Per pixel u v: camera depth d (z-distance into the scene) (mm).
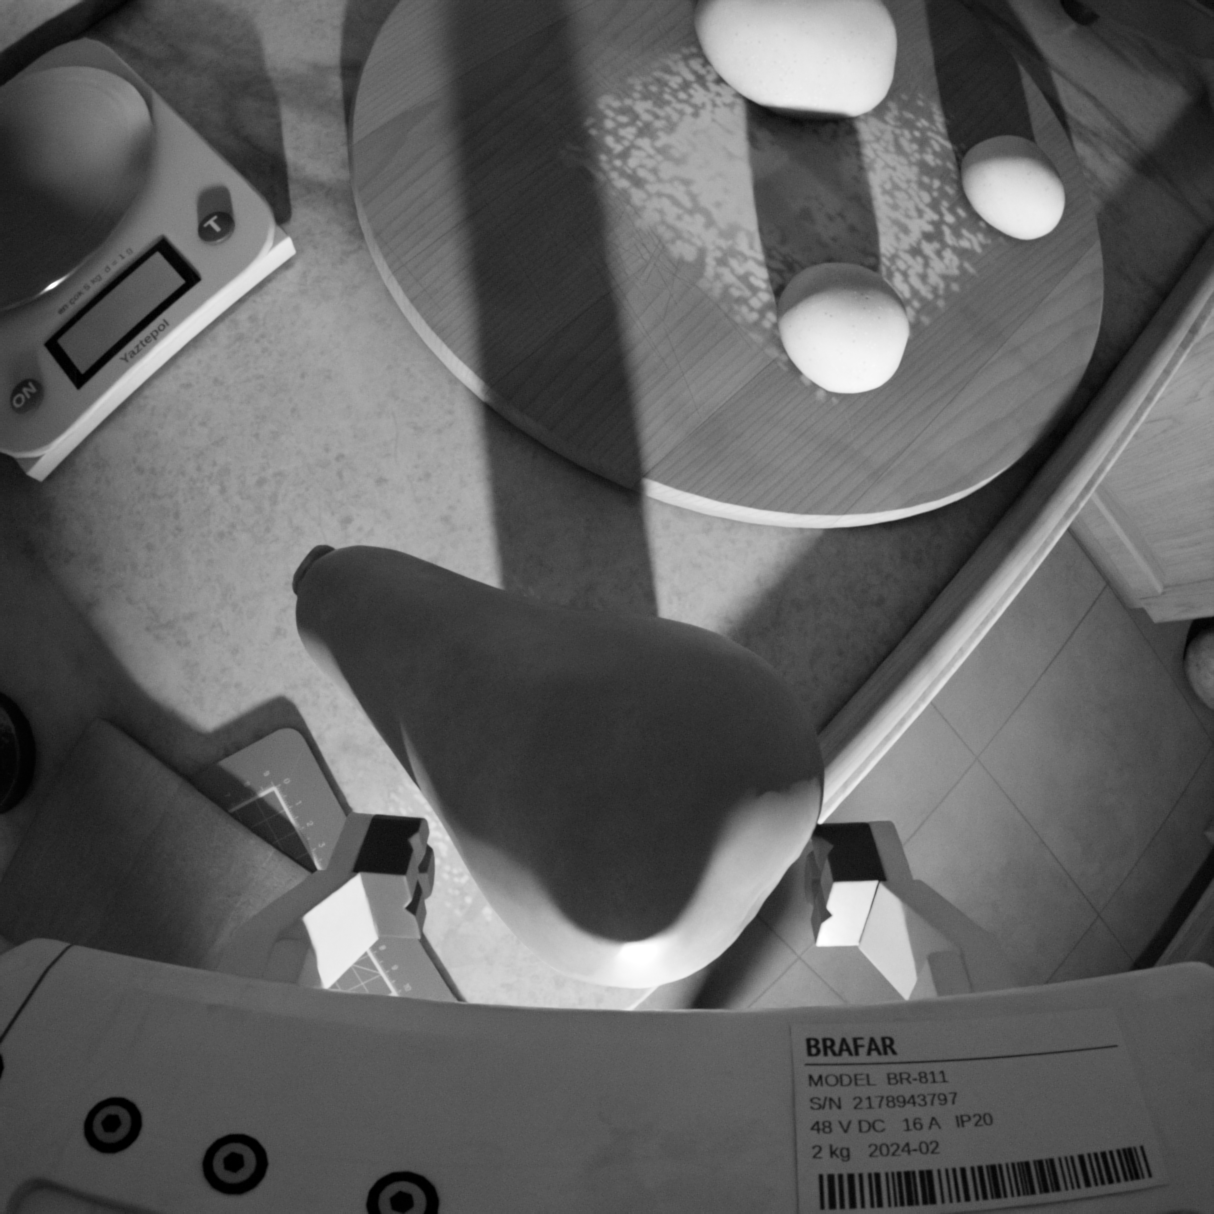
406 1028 96
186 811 308
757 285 348
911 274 359
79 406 300
